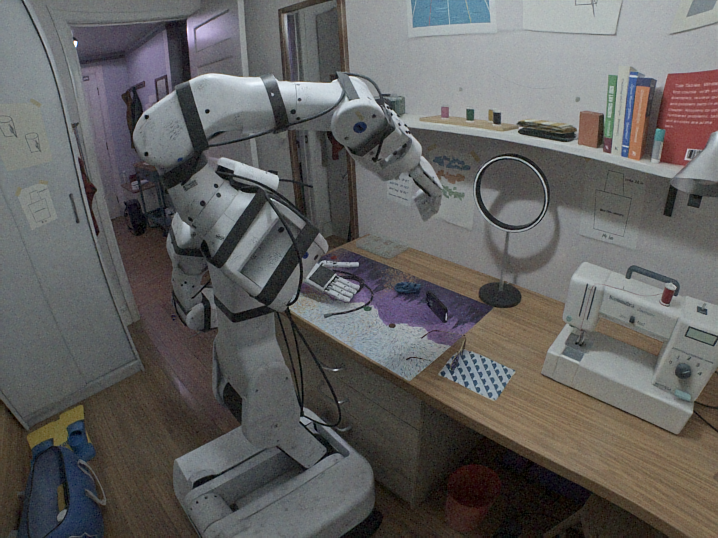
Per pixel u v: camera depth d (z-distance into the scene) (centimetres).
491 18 104.0
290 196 222.1
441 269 149.6
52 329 167.7
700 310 66.1
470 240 147.1
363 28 141.3
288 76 183.0
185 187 51.7
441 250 159.2
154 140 46.8
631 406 76.8
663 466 64.4
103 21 180.8
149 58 356.0
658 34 75.1
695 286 88.7
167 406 190.2
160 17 202.7
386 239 173.6
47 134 142.8
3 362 152.0
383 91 148.5
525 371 97.6
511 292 128.8
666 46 74.9
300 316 127.4
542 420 82.2
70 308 175.5
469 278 142.5
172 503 137.8
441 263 153.9
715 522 55.6
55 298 167.8
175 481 118.0
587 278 82.0
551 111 104.9
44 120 139.9
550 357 91.5
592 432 76.0
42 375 167.9
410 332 116.7
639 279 102.0
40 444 150.7
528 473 136.8
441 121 117.1
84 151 202.3
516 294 128.1
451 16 113.3
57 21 166.6
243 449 123.7
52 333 168.1
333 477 113.4
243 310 83.0
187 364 221.1
